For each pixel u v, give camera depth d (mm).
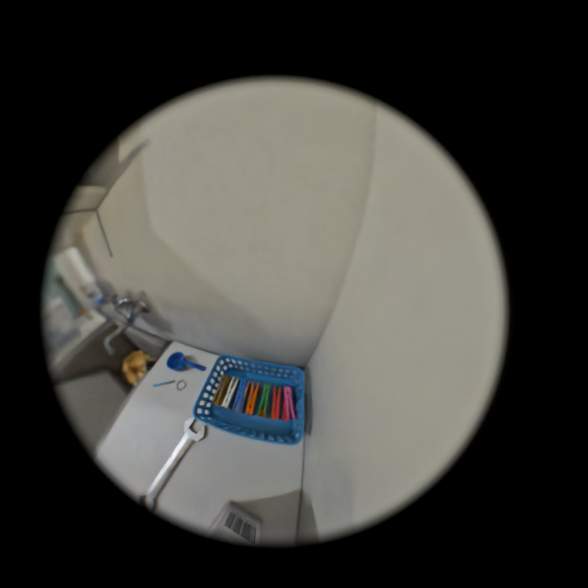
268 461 136
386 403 52
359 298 116
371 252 93
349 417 85
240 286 187
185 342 361
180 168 77
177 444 129
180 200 106
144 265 182
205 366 300
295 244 136
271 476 113
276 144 64
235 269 169
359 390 86
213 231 136
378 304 84
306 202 103
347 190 85
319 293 173
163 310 269
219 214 121
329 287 164
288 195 101
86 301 379
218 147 65
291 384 277
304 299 184
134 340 464
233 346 305
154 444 109
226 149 68
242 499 73
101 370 279
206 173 86
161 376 244
